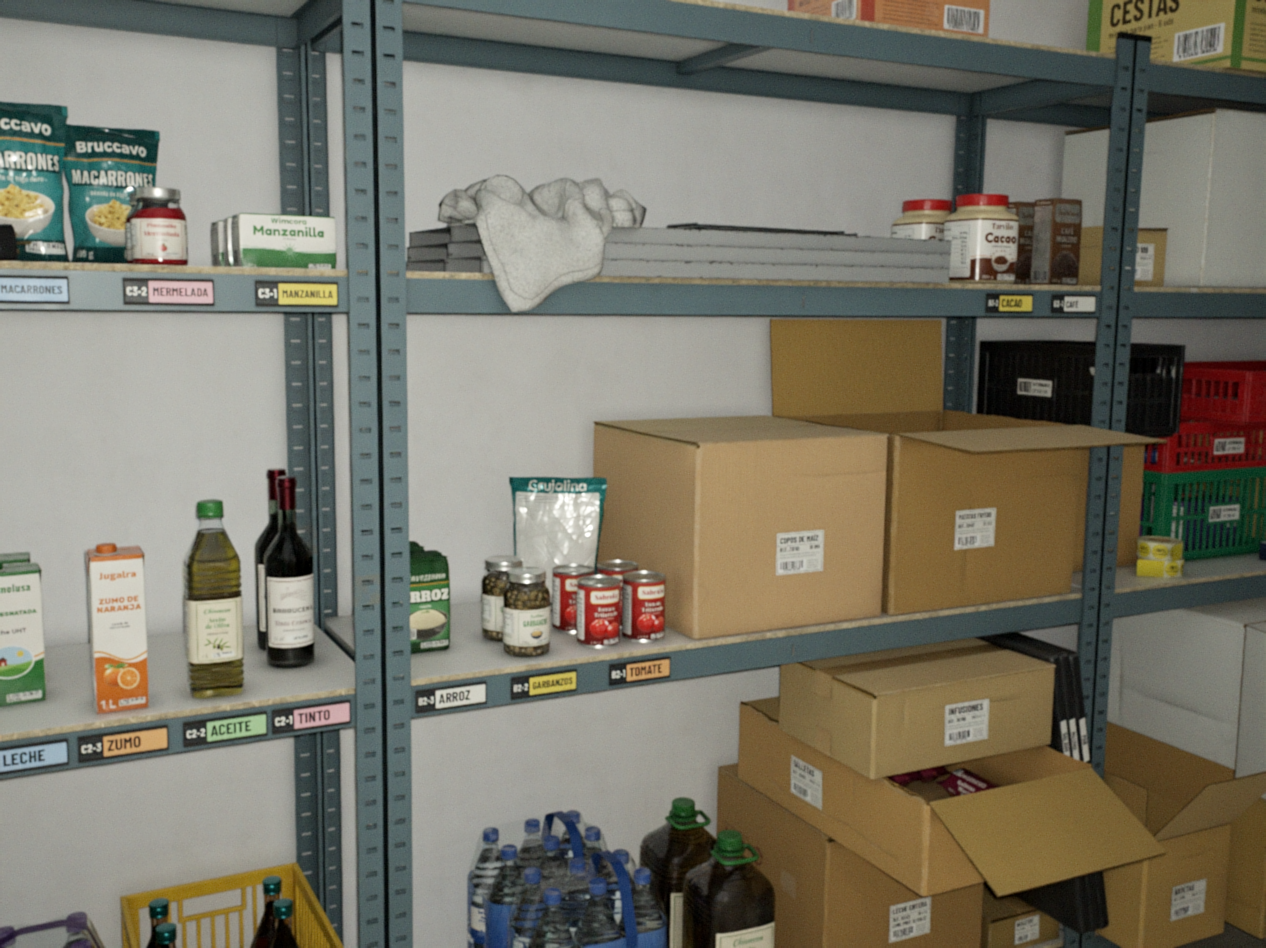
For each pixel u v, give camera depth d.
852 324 2.760
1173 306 2.585
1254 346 3.391
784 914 2.513
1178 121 2.671
